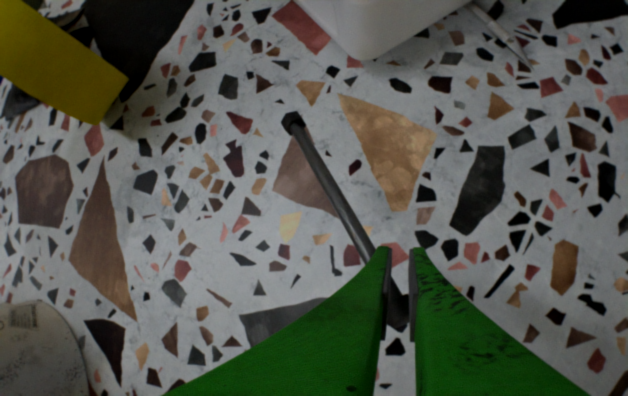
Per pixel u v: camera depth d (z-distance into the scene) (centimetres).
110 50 31.6
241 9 28.5
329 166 24.0
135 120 28.7
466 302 6.8
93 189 28.5
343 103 24.7
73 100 22.0
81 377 24.8
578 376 18.0
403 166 22.9
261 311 23.2
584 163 20.3
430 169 22.5
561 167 20.6
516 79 22.3
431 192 22.2
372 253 12.1
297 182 24.3
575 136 20.7
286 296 23.0
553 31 22.2
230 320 23.5
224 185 25.5
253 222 24.5
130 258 26.2
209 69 27.9
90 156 29.3
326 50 25.8
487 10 23.6
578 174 20.2
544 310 19.3
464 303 6.7
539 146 21.2
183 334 24.1
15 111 33.4
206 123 26.9
